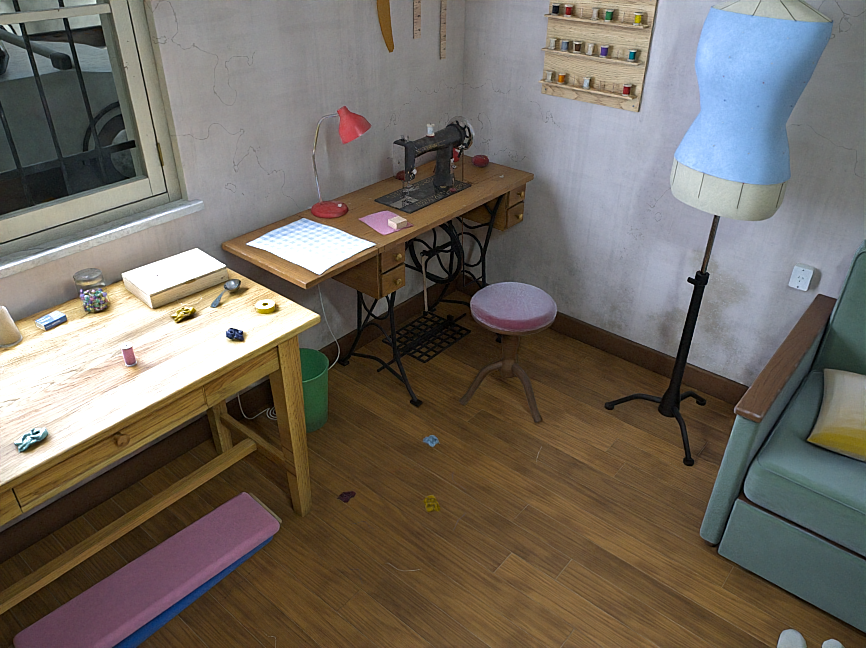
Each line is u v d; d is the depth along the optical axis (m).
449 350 3.063
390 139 2.765
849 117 2.105
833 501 1.768
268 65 2.200
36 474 1.378
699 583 2.038
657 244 2.700
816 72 2.113
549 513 2.263
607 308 2.979
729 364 2.708
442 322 3.078
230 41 2.067
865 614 1.828
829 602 1.885
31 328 1.798
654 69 2.431
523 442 2.554
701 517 2.254
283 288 2.599
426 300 3.096
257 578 2.039
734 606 1.973
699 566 2.089
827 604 1.892
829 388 2.042
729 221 2.477
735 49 1.854
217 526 2.083
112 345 1.734
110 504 2.280
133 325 1.815
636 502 2.307
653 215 2.661
